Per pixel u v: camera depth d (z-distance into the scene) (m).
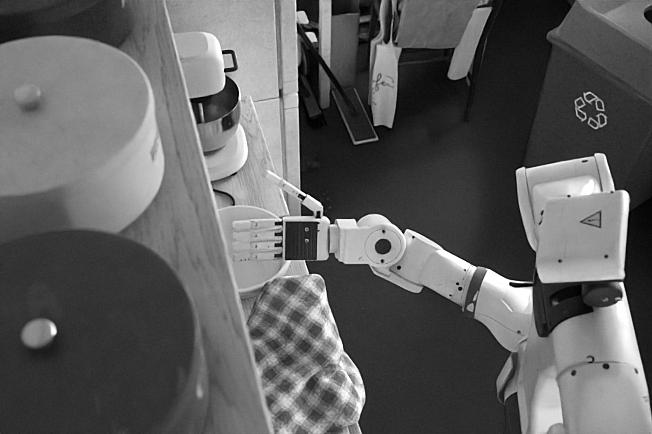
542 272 0.893
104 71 0.668
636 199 2.949
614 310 0.939
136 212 0.667
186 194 0.694
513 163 3.196
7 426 0.457
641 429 0.868
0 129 0.618
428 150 3.237
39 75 0.662
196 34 1.726
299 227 1.328
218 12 2.045
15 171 0.590
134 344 0.494
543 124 2.914
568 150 2.870
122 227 0.661
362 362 2.585
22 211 0.595
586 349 0.909
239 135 1.962
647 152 2.602
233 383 0.573
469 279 1.335
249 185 1.898
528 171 1.168
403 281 1.351
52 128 0.620
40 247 0.544
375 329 2.669
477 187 3.106
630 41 2.407
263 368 1.497
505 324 1.311
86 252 0.541
